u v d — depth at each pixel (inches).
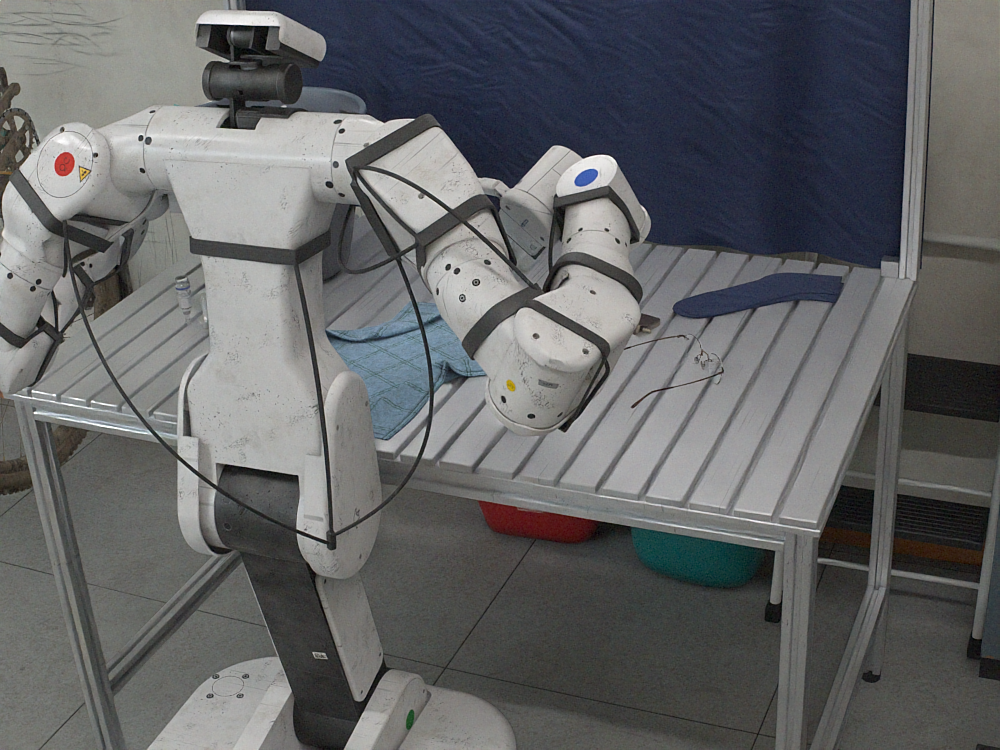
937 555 121.98
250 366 71.18
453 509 133.33
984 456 116.99
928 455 118.89
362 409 73.55
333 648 79.15
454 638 116.76
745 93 95.41
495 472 77.22
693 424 80.16
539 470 76.87
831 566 122.29
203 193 68.93
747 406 81.56
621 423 80.68
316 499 71.47
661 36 95.81
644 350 88.17
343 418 71.64
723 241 101.04
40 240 70.47
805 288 94.22
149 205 73.64
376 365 88.14
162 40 129.84
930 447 118.52
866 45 91.11
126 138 69.69
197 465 73.48
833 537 125.12
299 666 81.41
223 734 85.10
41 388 88.15
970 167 107.42
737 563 118.08
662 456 77.61
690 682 110.38
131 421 86.31
